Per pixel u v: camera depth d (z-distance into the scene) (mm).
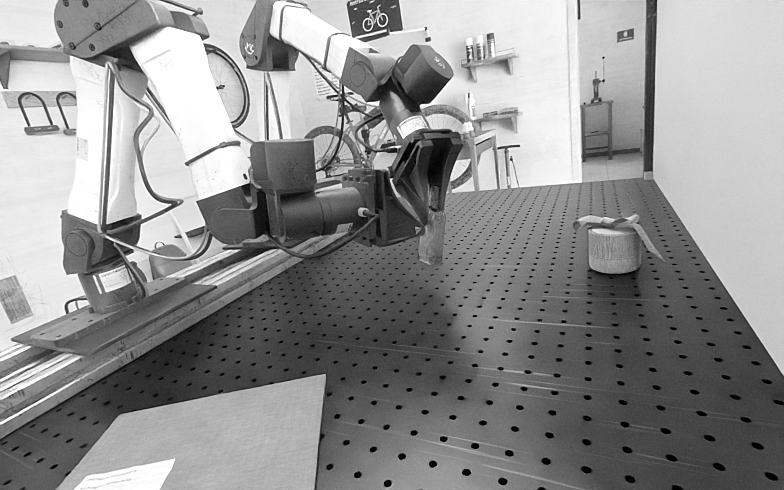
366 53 615
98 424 415
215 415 389
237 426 368
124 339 529
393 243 537
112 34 425
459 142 565
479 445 307
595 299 488
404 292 603
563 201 953
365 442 329
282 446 333
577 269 578
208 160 471
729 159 441
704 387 324
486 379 379
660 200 830
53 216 2494
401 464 302
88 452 368
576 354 392
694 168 595
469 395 362
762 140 354
